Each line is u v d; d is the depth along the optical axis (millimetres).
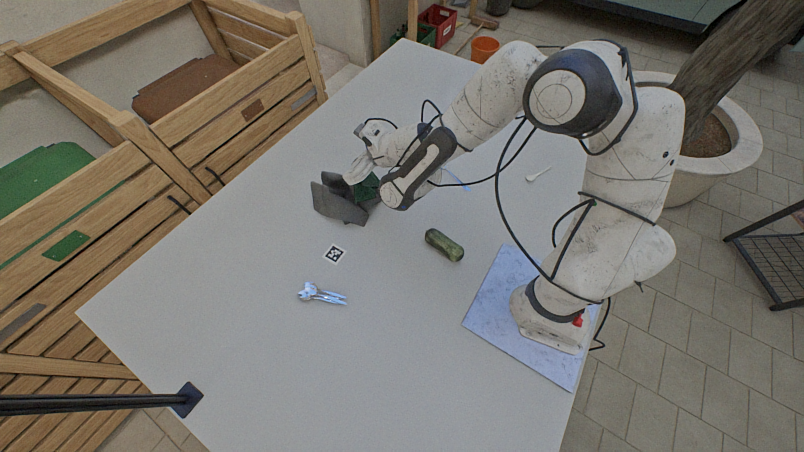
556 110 375
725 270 1828
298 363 770
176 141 990
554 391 736
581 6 3572
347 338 801
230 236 963
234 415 711
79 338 1030
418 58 1483
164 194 1042
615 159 407
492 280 875
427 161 581
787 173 2227
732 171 1716
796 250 1898
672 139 375
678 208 2065
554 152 1152
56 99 1249
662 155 382
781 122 2515
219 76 1341
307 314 834
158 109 1235
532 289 719
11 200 989
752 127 1906
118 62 1359
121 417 1367
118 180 901
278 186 1068
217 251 935
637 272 494
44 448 1116
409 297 859
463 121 527
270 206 1023
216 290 870
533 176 1084
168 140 968
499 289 861
